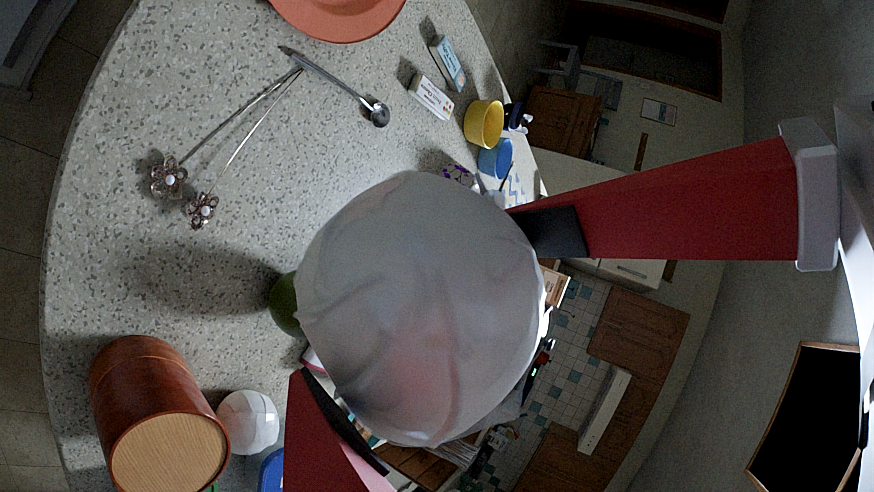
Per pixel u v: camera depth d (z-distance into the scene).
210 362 0.247
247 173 0.239
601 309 2.720
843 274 0.677
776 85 1.555
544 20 2.943
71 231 0.113
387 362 0.065
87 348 0.130
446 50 0.387
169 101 0.157
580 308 2.801
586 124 2.692
